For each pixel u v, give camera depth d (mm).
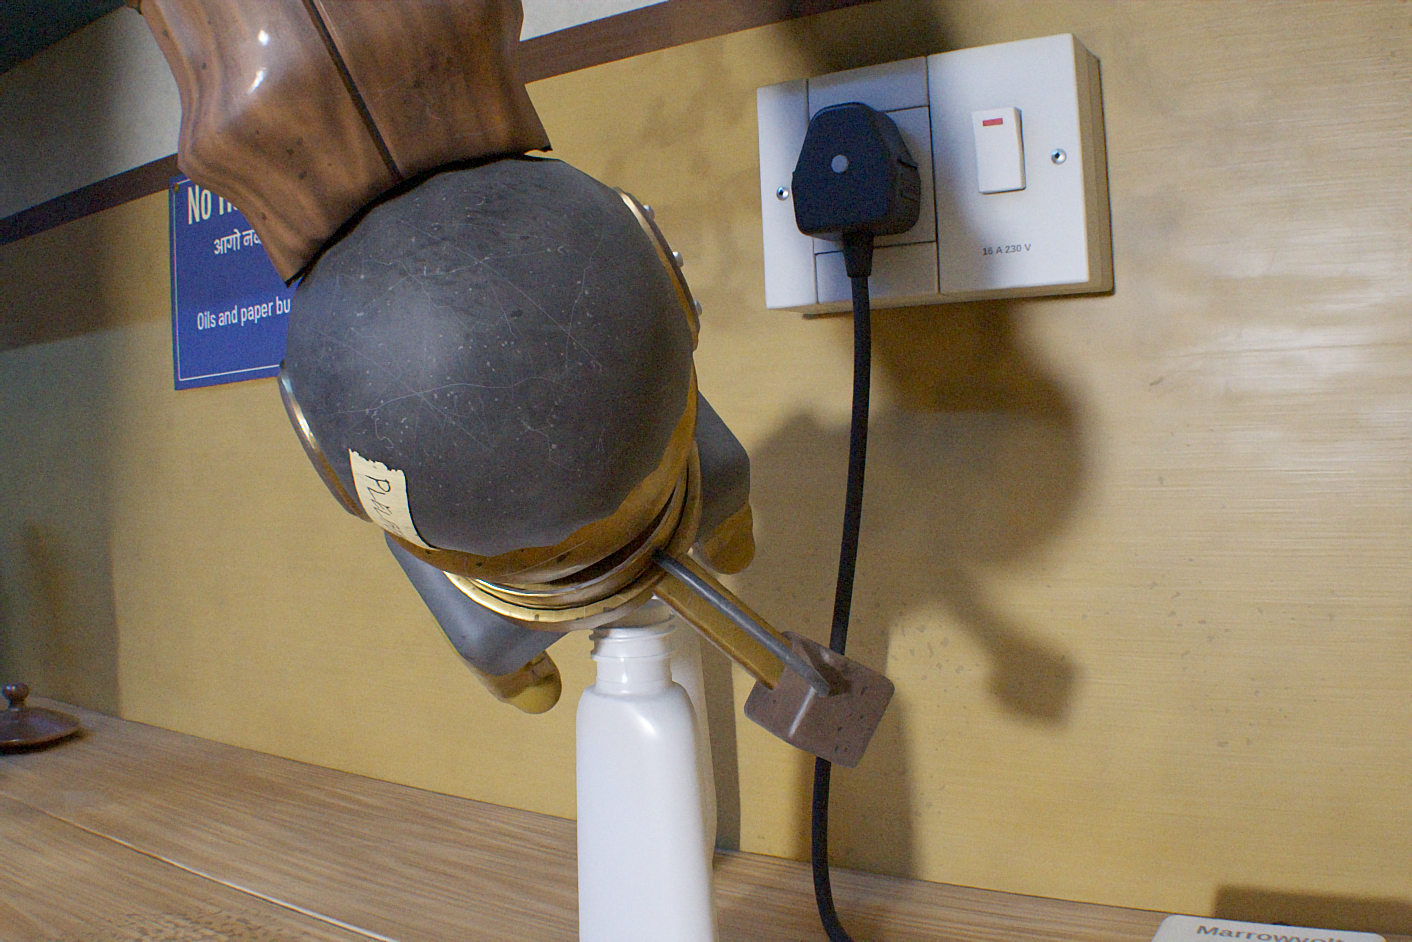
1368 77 362
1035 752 443
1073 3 416
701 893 319
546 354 182
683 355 205
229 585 706
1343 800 381
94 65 772
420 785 625
